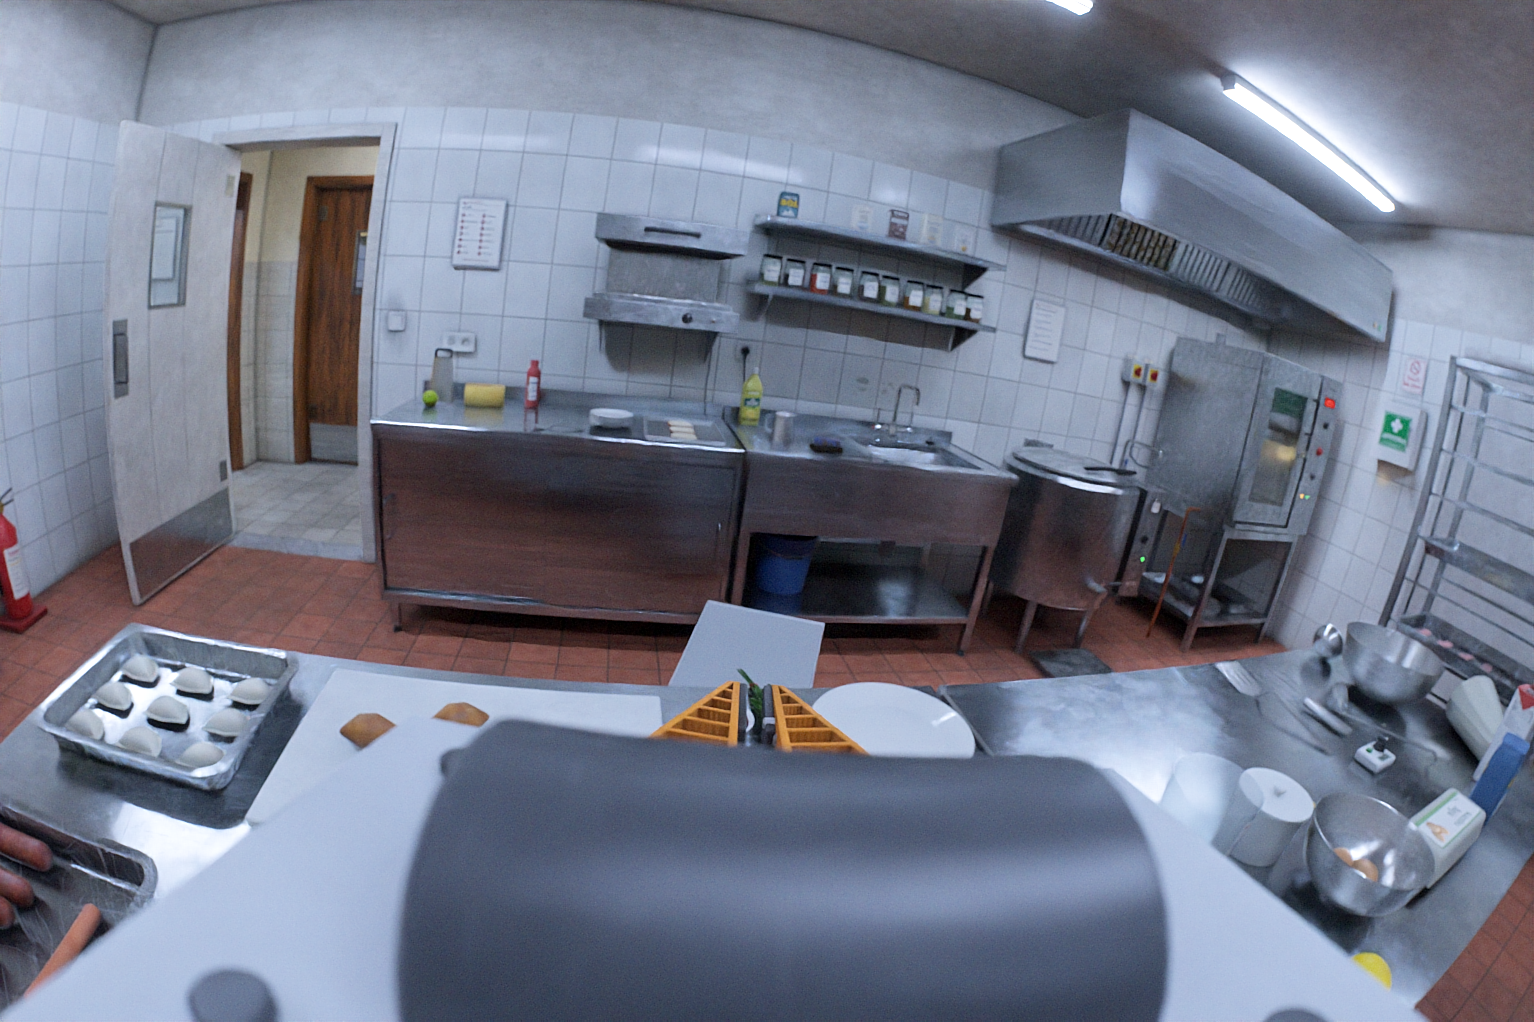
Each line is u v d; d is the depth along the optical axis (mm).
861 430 3202
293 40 2057
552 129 2520
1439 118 1363
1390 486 2715
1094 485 2735
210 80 1986
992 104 2862
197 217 2058
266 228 3548
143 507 1983
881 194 2907
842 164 2829
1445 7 827
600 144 2587
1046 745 852
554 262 2707
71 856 308
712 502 2479
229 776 502
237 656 668
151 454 2020
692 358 2968
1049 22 2033
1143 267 3118
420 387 2732
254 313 3688
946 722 810
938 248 2740
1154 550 3851
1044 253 3158
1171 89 2264
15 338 1462
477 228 2567
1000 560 3037
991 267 2815
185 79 1934
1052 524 2812
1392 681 928
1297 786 622
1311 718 939
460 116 2404
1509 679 955
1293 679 1095
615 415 2530
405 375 2699
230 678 660
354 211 3758
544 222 2643
